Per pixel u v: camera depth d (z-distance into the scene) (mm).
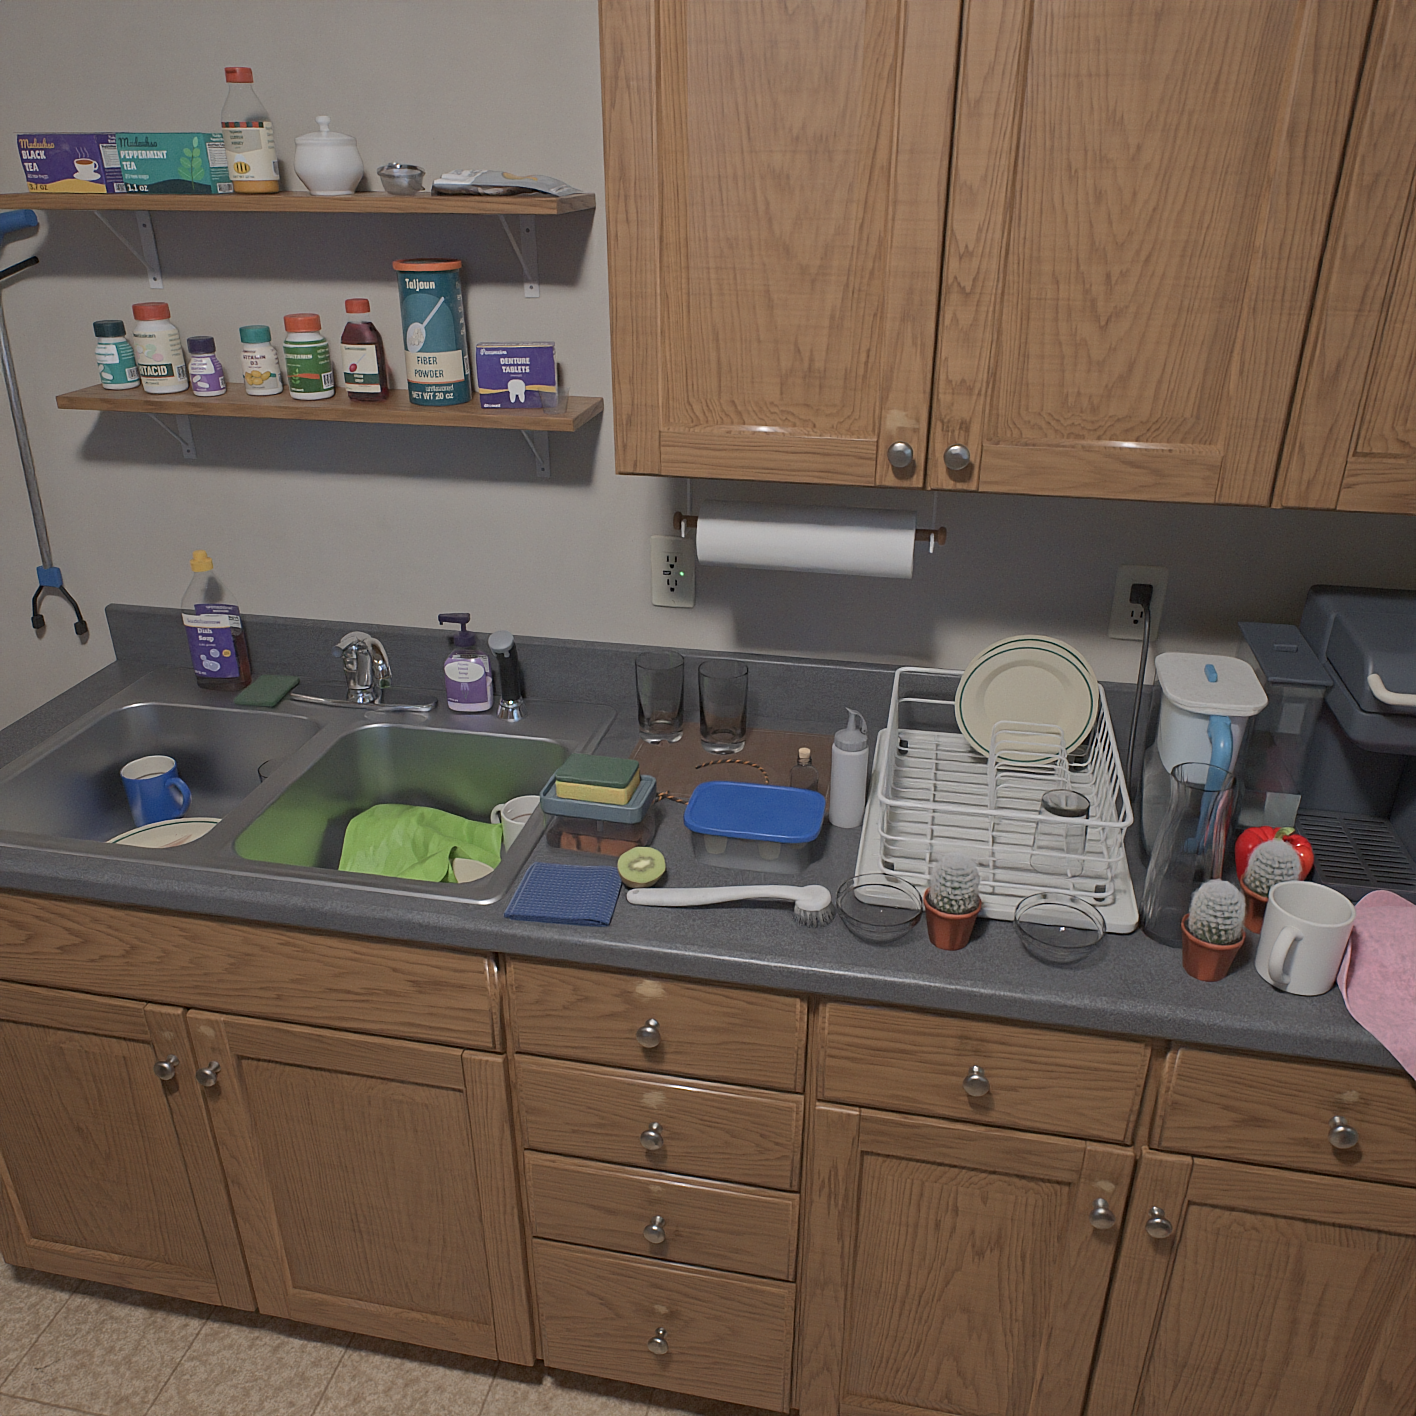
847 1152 1435
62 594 2079
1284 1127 1291
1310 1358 1429
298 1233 1721
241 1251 1772
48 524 2022
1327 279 1209
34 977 1597
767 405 1369
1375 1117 1262
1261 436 1274
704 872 1482
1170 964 1315
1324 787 1525
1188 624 1701
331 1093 1578
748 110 1239
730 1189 1508
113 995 1601
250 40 1616
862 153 1236
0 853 1523
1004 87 1183
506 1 1532
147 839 1829
